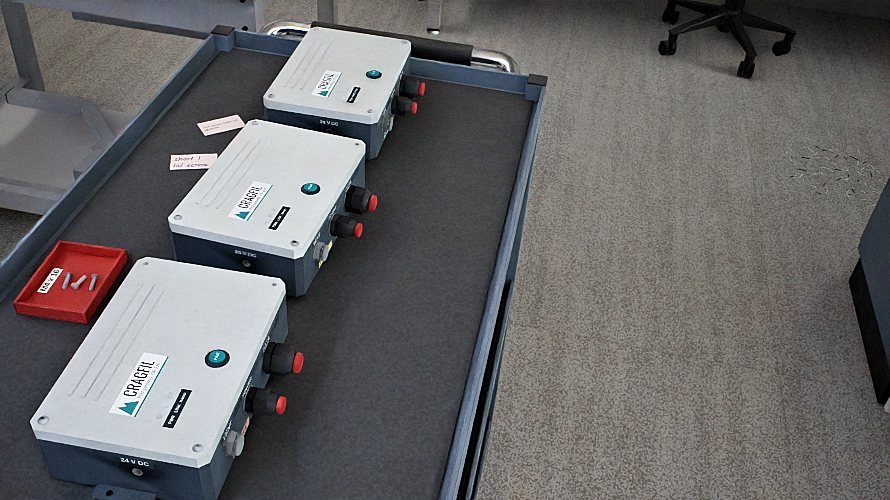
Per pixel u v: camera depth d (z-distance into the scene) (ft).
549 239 7.697
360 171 3.037
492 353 4.108
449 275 2.853
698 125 9.366
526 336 6.760
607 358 6.639
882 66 10.748
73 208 2.977
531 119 3.648
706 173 8.668
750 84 10.156
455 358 2.574
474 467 3.512
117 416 2.068
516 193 3.239
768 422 6.265
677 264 7.554
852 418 6.348
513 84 3.800
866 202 8.473
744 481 5.857
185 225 2.625
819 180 8.711
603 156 8.776
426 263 2.891
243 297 2.400
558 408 6.230
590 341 6.766
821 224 8.146
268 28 4.056
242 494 2.174
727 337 6.904
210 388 2.151
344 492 2.198
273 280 2.459
